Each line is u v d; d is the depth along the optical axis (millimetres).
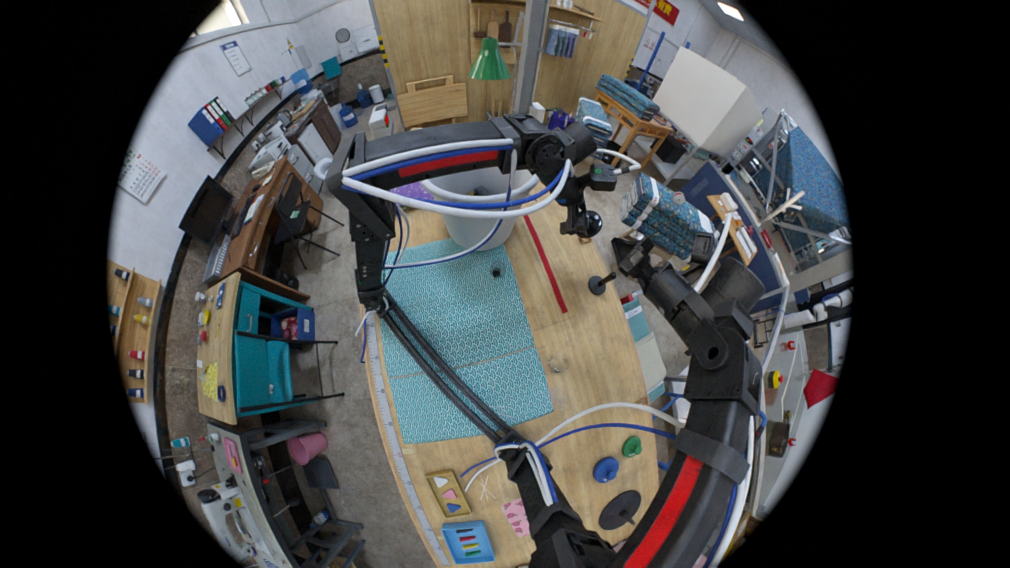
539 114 683
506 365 486
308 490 695
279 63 906
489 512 316
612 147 1961
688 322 143
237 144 781
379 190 139
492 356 495
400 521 709
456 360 491
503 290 562
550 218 658
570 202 328
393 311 517
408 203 145
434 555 230
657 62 2197
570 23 871
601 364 476
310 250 1537
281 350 771
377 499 778
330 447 912
